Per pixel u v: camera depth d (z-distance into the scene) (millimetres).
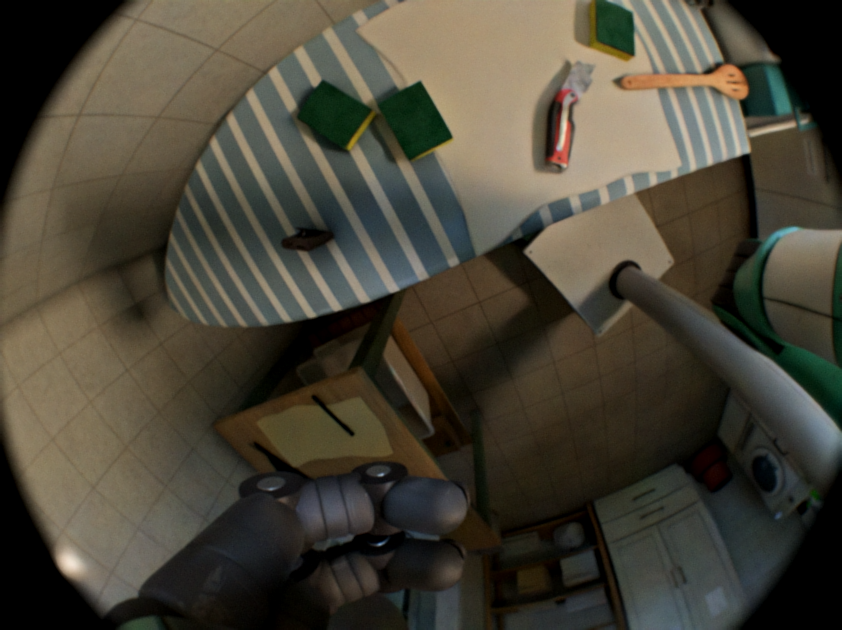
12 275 145
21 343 209
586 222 843
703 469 1683
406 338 1182
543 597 1800
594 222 839
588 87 235
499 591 2018
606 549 1745
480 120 281
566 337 1374
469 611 1470
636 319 1298
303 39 298
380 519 77
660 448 1782
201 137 388
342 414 609
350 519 71
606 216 824
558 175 302
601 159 285
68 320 356
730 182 879
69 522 187
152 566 319
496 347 1425
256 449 721
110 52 86
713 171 882
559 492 2037
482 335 1399
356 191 329
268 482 72
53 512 160
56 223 204
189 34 154
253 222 351
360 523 72
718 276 1126
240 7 164
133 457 432
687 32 159
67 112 94
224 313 422
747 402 337
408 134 275
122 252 505
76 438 300
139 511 376
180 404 636
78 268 358
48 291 286
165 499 461
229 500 643
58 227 215
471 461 1850
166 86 207
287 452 704
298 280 388
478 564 2009
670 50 187
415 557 70
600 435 1698
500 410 1616
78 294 395
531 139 286
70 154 146
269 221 350
